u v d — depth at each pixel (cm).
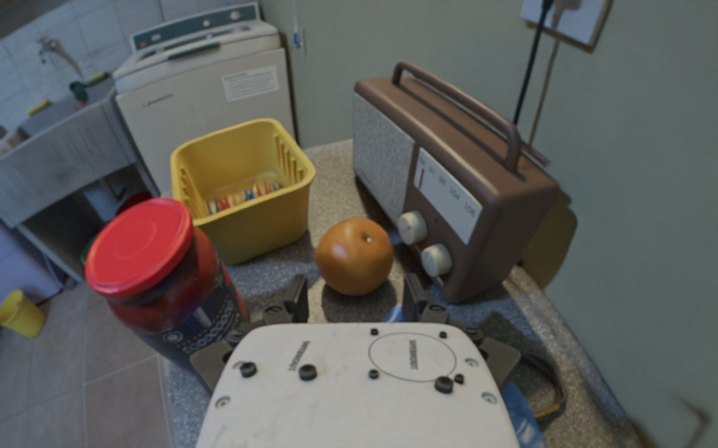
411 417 7.6
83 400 94.9
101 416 93.0
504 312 28.7
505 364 12.5
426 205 24.7
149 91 69.8
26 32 49.0
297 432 7.1
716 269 12.9
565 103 19.4
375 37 38.9
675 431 18.2
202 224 22.2
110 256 13.1
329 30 51.6
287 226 28.8
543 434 22.5
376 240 24.5
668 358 18.3
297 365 9.6
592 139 18.8
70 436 85.8
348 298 28.5
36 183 72.0
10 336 103.8
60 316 114.4
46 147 65.9
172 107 78.6
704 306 14.4
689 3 6.9
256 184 35.1
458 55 27.1
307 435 7.0
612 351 24.0
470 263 22.5
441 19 26.0
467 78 27.8
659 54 10.6
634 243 18.9
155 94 71.7
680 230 14.8
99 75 85.7
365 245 23.9
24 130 77.7
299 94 91.7
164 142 86.9
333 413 7.6
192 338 17.3
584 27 13.5
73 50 71.1
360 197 36.4
